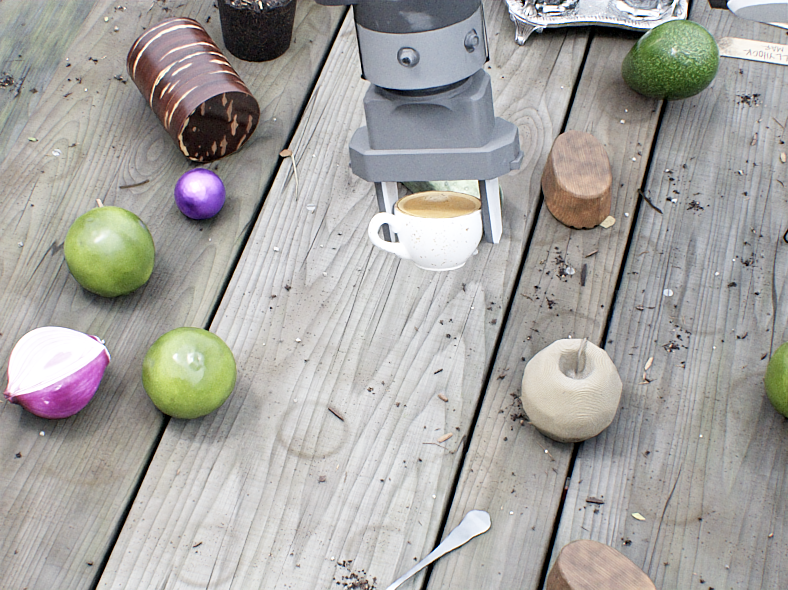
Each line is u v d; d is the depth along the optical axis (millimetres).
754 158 1681
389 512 1418
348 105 1699
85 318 1525
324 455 1449
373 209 1618
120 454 1440
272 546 1394
